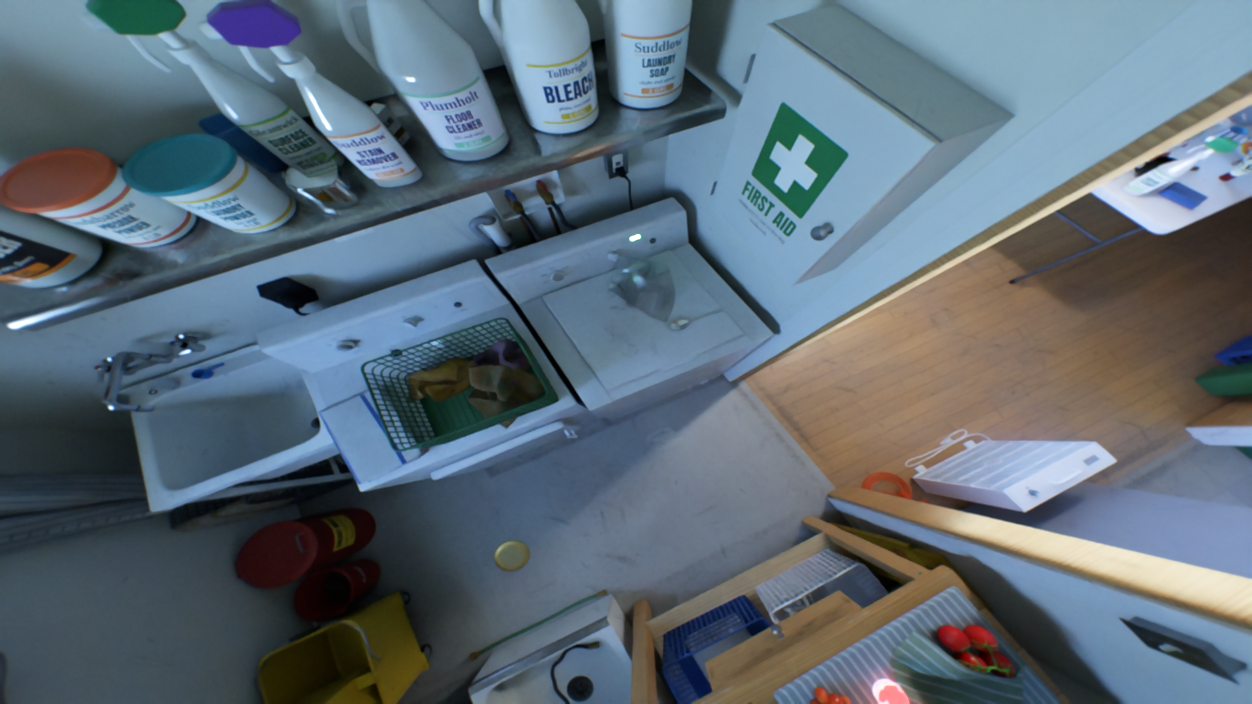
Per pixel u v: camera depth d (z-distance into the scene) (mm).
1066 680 1056
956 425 1996
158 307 977
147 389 1220
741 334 1205
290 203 665
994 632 940
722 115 806
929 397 2054
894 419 2009
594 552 1777
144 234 618
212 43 569
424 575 1744
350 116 554
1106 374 2099
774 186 709
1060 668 1069
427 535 1807
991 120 454
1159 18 338
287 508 1803
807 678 908
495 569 1752
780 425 1999
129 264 636
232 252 648
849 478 1897
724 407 2037
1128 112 374
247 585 1471
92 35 515
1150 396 2051
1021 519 1607
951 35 463
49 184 542
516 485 1891
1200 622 624
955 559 1200
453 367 1125
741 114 672
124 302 646
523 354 1156
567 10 560
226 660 1281
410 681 1423
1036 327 2210
